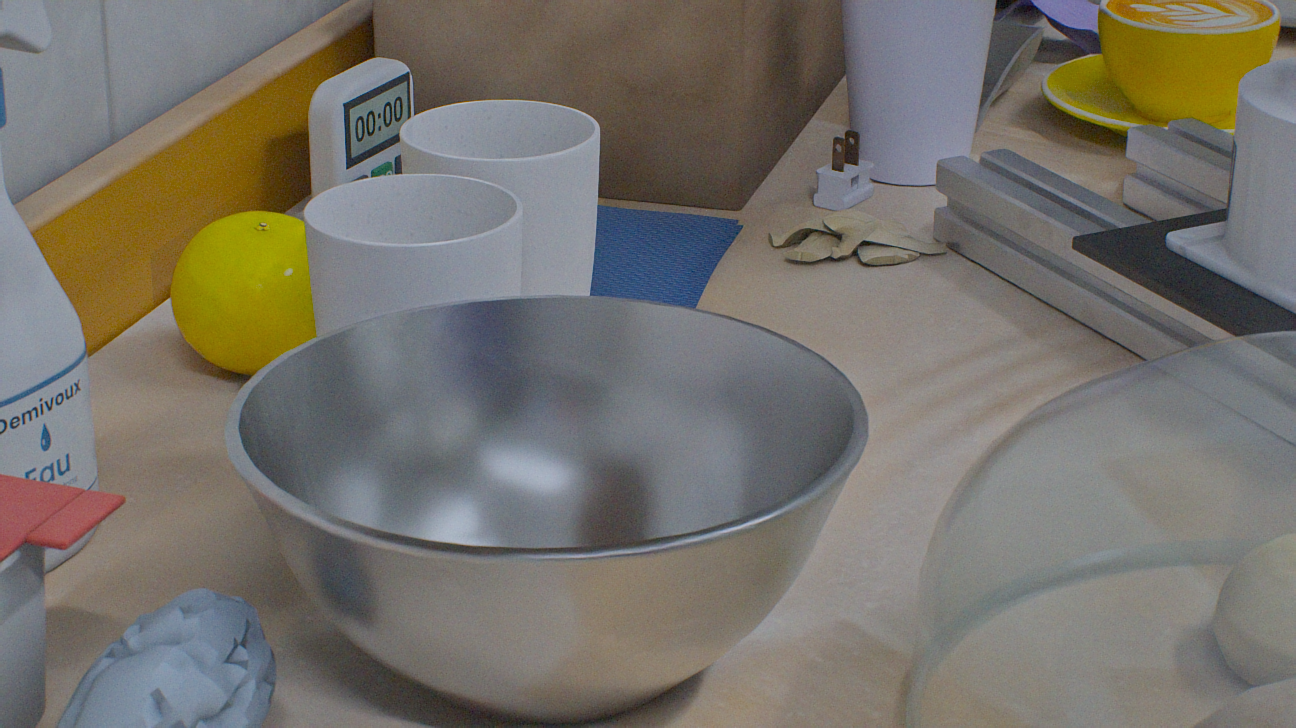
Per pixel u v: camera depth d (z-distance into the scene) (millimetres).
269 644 828
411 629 797
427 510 931
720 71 1278
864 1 1303
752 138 1309
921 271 1230
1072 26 1522
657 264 1221
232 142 1243
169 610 818
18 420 914
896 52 1304
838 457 858
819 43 1437
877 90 1319
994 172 1234
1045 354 1139
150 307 1185
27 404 916
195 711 800
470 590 775
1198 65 1374
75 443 945
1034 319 1176
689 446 936
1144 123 1401
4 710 822
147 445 1050
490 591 774
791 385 905
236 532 980
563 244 1054
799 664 891
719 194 1303
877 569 954
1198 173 1253
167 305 1186
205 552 965
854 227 1235
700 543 773
